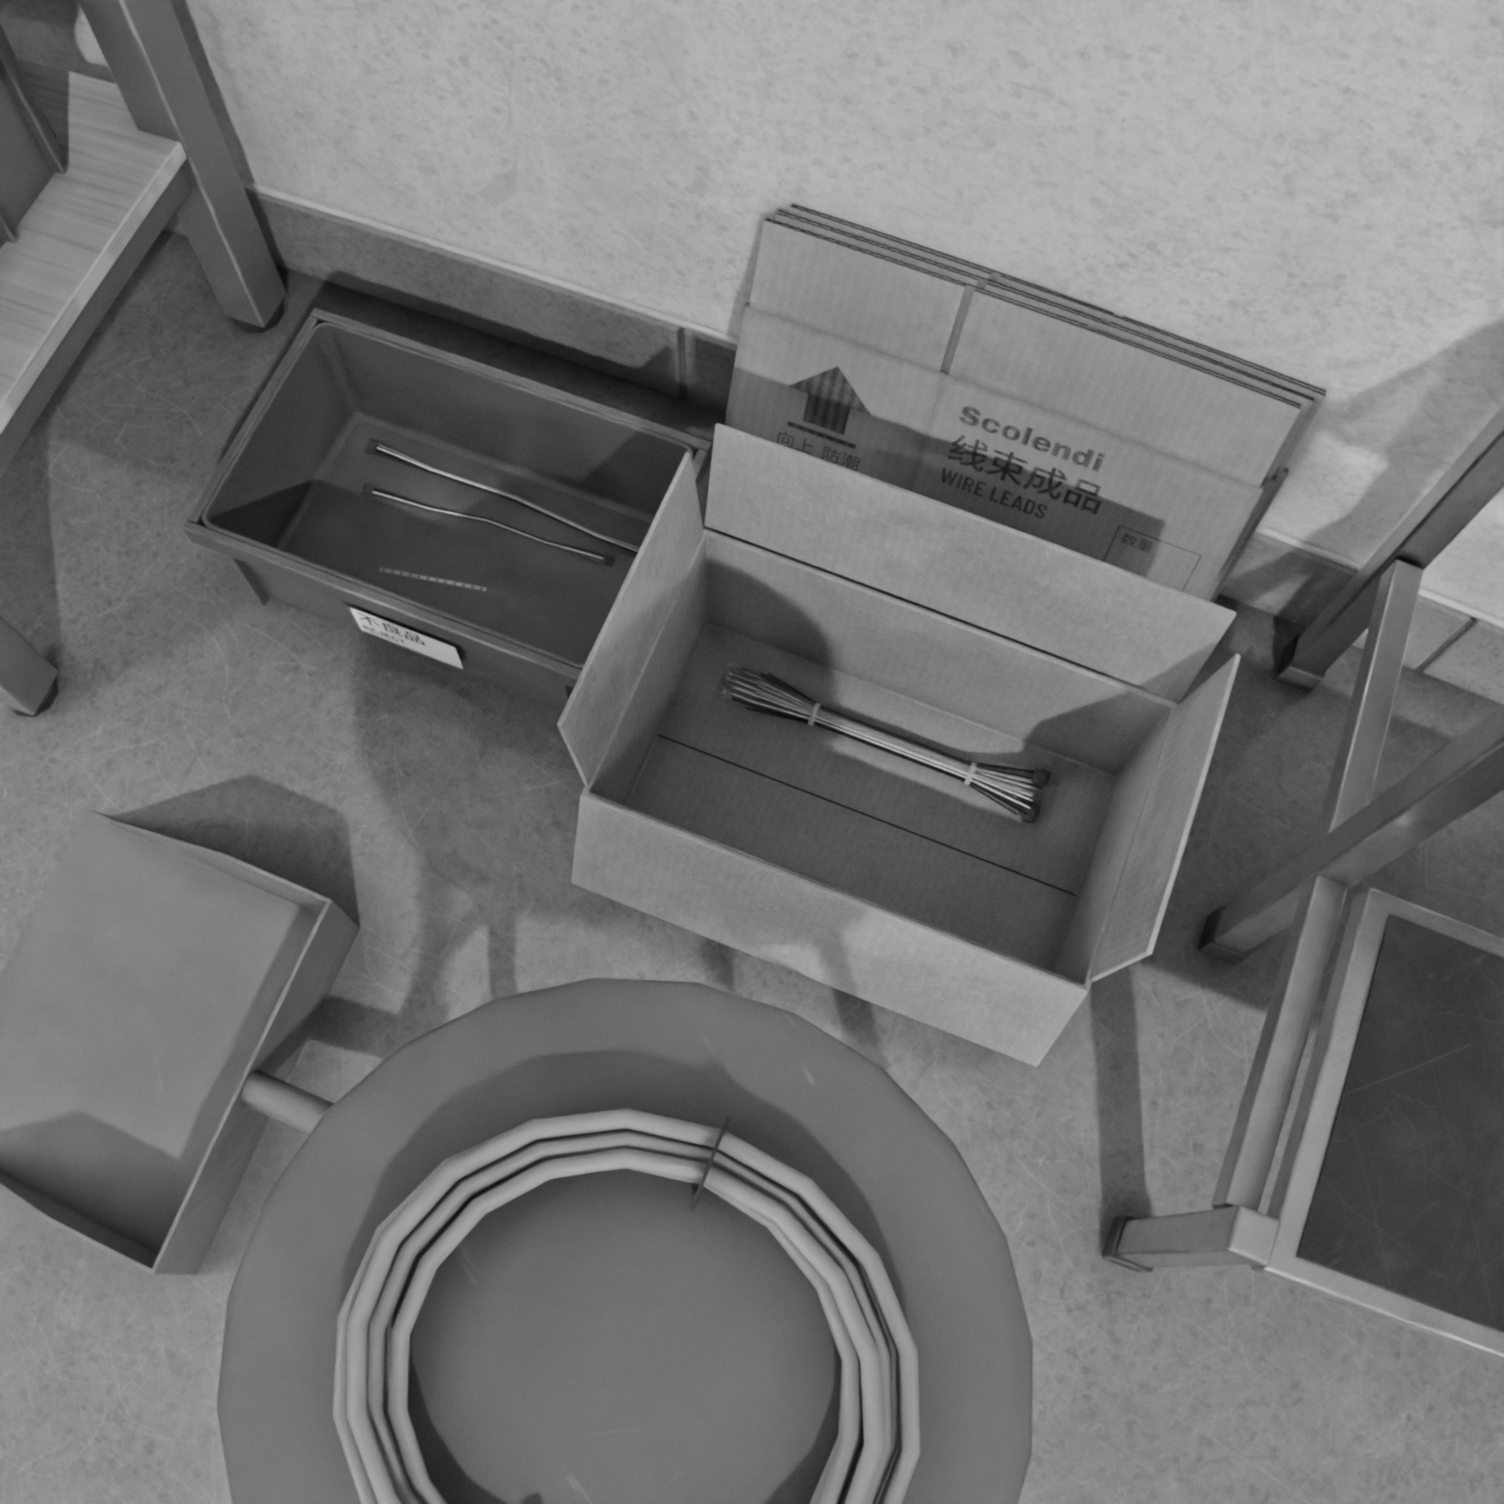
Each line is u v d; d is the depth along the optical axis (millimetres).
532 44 883
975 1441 518
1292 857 1068
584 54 875
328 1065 1012
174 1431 927
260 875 979
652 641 948
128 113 996
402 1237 516
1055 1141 999
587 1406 521
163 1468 919
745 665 1106
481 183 1036
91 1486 913
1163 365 901
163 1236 968
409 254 1140
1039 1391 943
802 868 1054
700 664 1106
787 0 776
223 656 1114
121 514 1155
